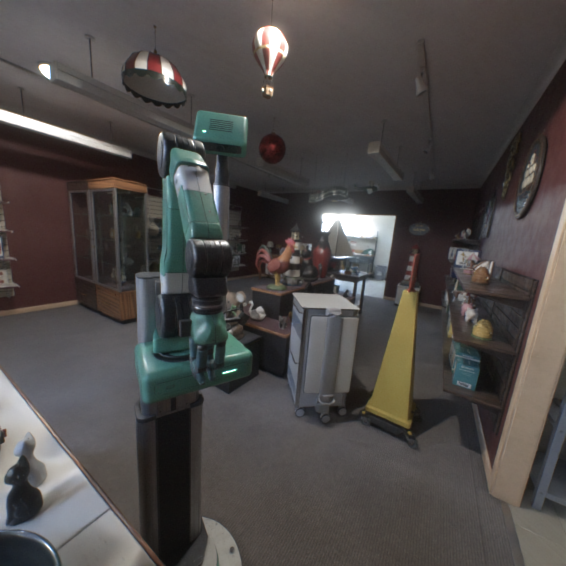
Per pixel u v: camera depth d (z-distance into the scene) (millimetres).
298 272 3107
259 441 1682
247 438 1699
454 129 2775
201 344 462
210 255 446
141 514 871
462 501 1387
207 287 466
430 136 2947
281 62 1403
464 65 1797
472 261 2429
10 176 3276
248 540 1137
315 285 3352
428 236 5600
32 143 3397
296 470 1494
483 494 1436
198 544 980
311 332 1702
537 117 1968
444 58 1745
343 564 1078
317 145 3574
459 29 1505
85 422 1728
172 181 547
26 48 1979
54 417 1751
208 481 1389
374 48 1704
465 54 1695
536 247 1481
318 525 1217
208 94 2447
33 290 3642
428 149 2985
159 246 4971
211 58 1929
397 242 5948
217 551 1052
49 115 3248
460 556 1138
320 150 3768
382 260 9475
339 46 1710
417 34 1564
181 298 655
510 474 1373
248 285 6612
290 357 2220
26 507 465
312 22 1536
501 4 1333
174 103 1919
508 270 1951
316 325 1697
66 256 3902
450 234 5381
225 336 486
